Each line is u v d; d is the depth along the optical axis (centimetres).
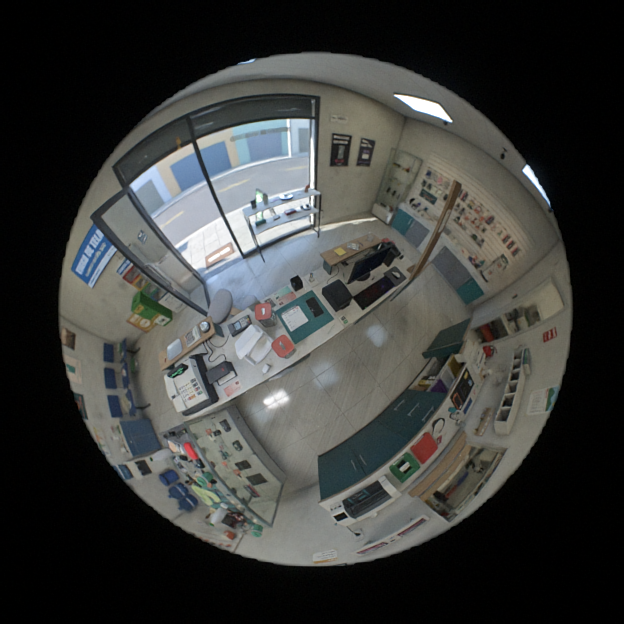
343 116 85.1
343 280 118.2
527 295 59.3
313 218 256.3
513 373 38.3
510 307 95.1
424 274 240.8
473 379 80.4
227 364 80.9
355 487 51.2
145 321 155.8
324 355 177.8
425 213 217.6
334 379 165.7
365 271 109.0
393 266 128.0
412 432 76.5
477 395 72.9
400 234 283.6
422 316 202.9
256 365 89.2
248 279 221.2
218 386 80.6
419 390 132.9
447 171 116.8
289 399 153.9
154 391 129.3
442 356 151.2
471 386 77.6
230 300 152.5
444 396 83.9
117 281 78.1
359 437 117.9
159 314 155.3
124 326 119.1
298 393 157.5
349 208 277.9
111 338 95.8
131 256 50.4
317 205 230.7
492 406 46.3
